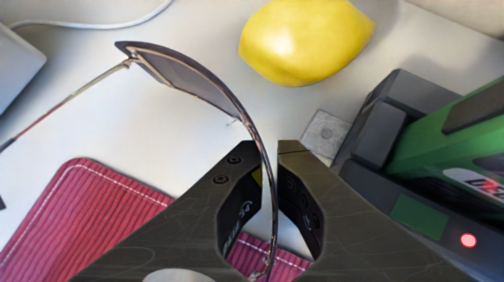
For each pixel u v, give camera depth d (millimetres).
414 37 204
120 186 176
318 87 194
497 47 202
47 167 181
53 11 209
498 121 81
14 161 182
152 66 154
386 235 71
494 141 82
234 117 161
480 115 87
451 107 107
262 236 171
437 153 107
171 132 187
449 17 209
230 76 196
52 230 169
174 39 203
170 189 178
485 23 201
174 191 178
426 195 140
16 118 189
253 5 210
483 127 87
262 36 148
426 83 152
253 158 109
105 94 193
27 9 209
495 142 82
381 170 155
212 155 183
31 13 208
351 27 144
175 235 74
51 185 176
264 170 181
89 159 183
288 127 188
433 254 65
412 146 129
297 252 169
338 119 186
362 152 143
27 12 209
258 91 194
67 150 184
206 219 79
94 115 190
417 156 120
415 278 60
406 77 153
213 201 86
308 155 110
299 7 141
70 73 197
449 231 134
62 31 205
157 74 166
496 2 185
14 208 175
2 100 179
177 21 207
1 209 169
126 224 170
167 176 180
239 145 119
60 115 190
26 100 192
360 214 79
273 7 148
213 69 198
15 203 176
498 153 83
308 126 185
